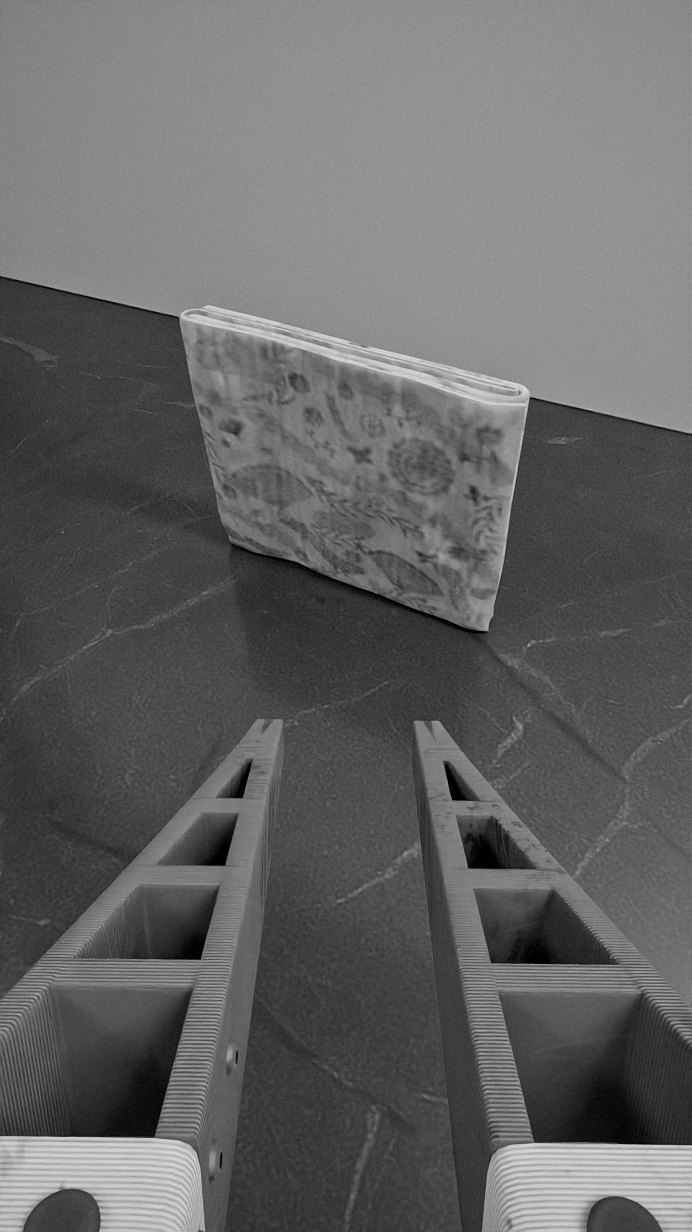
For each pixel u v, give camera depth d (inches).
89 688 12.50
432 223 14.35
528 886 3.37
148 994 2.81
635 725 11.90
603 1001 2.80
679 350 14.36
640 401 15.37
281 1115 9.14
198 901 3.39
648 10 11.03
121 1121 3.01
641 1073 2.82
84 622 13.24
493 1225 2.16
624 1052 2.87
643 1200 2.08
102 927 3.10
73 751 11.87
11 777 11.66
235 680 12.52
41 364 17.25
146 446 15.67
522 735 11.85
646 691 12.23
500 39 11.92
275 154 14.50
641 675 12.40
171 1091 2.37
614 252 13.54
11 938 10.34
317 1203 8.66
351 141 13.82
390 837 11.00
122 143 15.47
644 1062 2.80
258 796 4.07
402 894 10.55
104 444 15.74
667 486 14.72
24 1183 2.11
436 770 4.36
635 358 14.78
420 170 13.75
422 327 15.96
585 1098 2.95
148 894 3.38
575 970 2.87
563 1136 3.01
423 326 15.94
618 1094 2.94
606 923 3.13
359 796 11.36
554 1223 2.02
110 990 2.80
